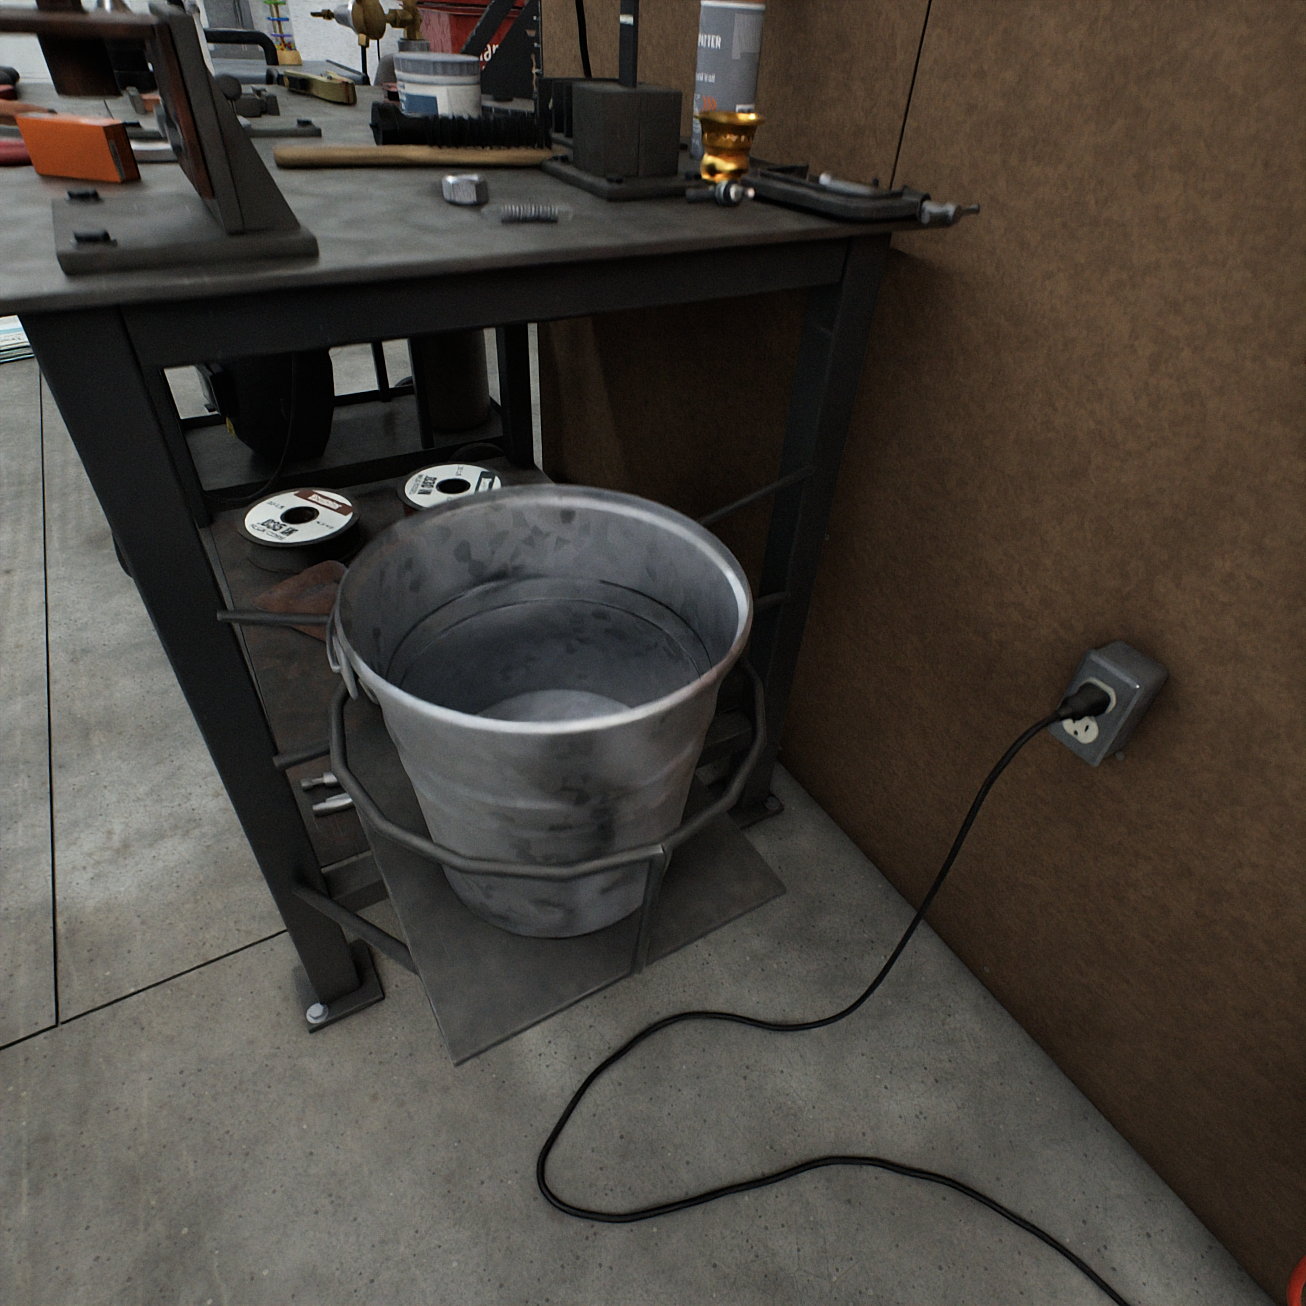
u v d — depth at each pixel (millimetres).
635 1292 788
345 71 1438
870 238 730
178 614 602
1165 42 579
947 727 973
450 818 514
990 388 786
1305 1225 753
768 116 937
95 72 454
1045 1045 985
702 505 1315
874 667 1058
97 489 526
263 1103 900
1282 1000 709
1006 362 763
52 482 1915
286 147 716
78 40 442
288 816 772
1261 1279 813
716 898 633
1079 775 827
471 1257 803
